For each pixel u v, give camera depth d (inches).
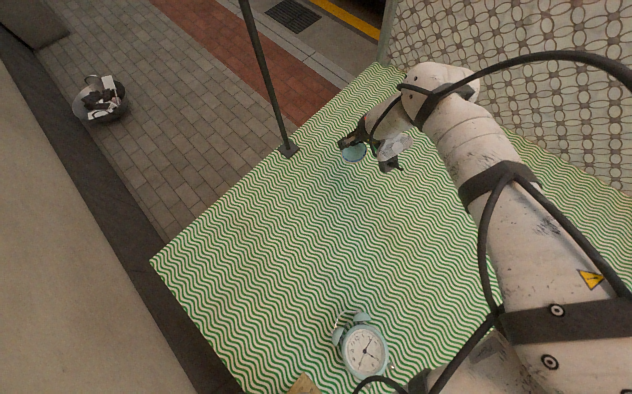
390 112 16.48
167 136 73.60
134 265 42.86
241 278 28.03
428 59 35.17
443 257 27.83
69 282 30.06
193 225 30.88
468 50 30.62
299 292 27.13
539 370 6.90
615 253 27.09
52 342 23.43
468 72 12.97
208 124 74.64
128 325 32.58
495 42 28.03
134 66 86.77
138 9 100.47
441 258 27.80
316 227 29.97
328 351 24.78
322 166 33.33
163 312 39.66
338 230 29.69
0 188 32.21
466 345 8.71
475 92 12.43
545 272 7.37
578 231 7.09
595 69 23.84
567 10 22.39
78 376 23.07
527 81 28.53
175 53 88.44
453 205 30.21
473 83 12.87
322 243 29.16
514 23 25.67
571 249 7.29
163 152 71.33
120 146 72.99
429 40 33.15
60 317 25.88
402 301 26.25
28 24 87.48
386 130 18.12
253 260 28.77
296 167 33.47
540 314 7.07
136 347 30.98
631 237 27.67
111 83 76.30
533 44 25.79
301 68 82.19
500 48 28.10
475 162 10.11
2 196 31.51
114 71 86.26
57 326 24.94
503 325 8.04
